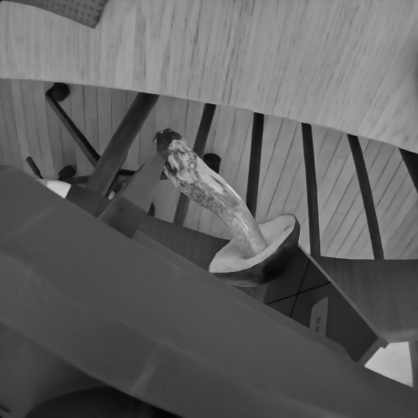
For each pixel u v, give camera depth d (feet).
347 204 4.307
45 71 0.949
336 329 0.282
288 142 3.822
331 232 4.664
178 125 3.835
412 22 0.721
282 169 4.076
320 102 0.937
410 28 0.736
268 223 0.449
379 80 0.863
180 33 0.851
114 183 3.470
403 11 0.707
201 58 0.893
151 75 0.940
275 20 0.800
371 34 0.779
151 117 3.800
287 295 0.386
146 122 3.849
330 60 0.851
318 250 1.148
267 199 4.404
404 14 0.712
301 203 4.385
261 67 0.892
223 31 0.836
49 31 0.859
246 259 0.411
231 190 0.403
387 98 0.894
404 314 0.962
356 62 0.841
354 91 0.899
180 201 1.170
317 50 0.838
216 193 0.397
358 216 4.426
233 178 4.245
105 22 0.840
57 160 4.342
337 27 0.786
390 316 0.966
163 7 0.805
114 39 0.874
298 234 0.385
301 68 0.879
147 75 0.941
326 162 3.933
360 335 0.252
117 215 0.246
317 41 0.821
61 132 4.041
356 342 0.251
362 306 1.000
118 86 0.971
